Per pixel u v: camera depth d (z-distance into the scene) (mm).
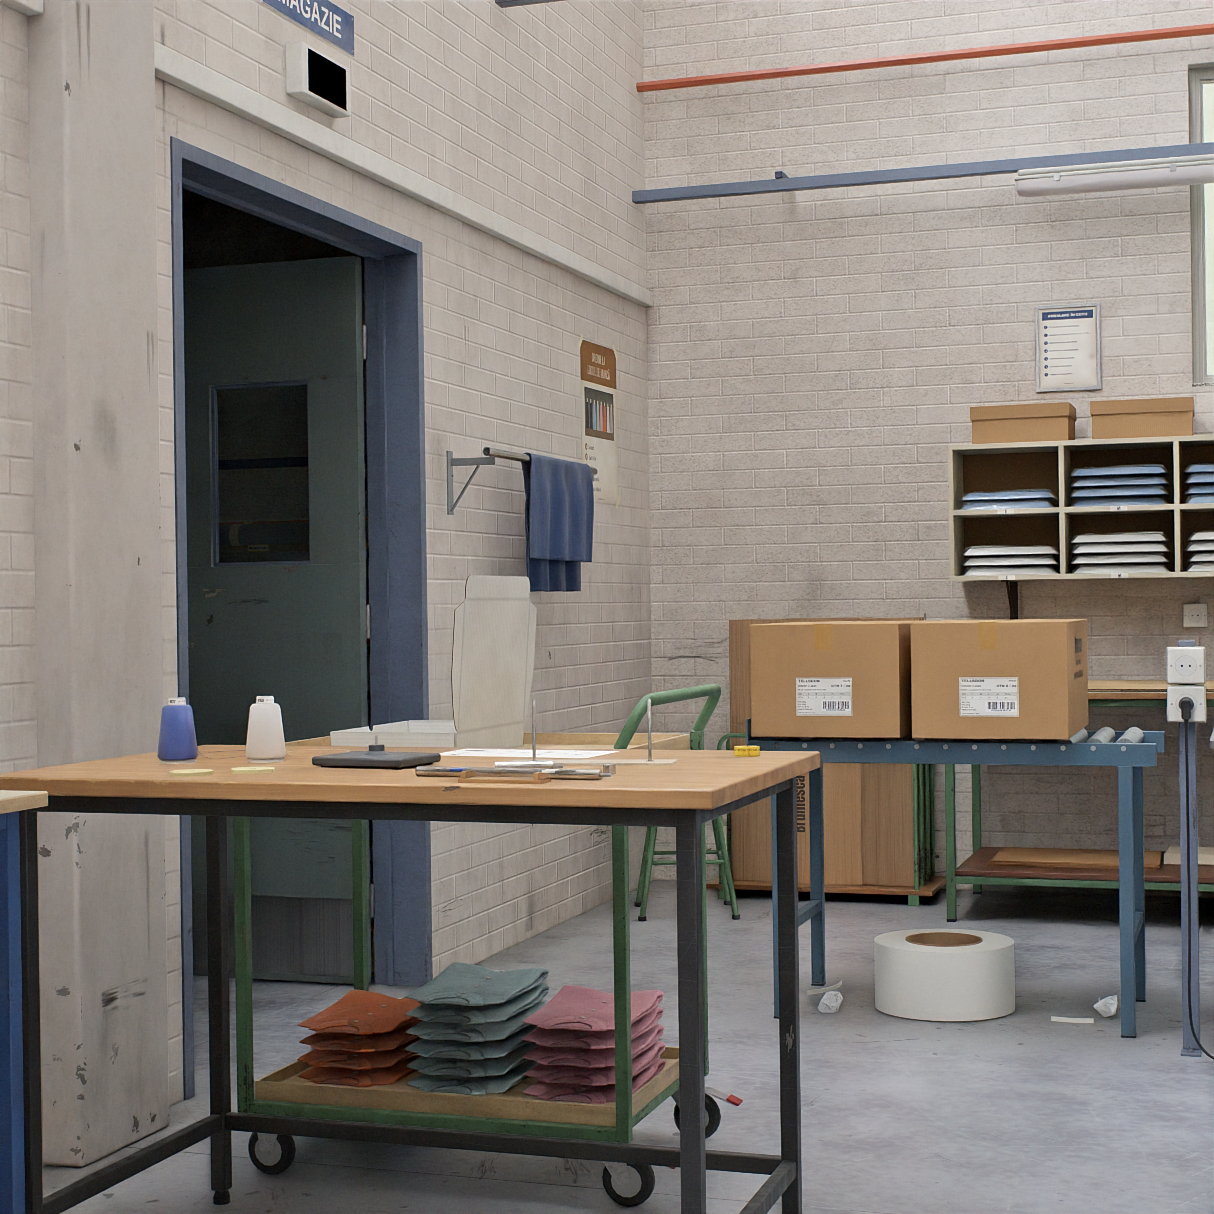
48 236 3892
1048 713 4927
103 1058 3957
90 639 3933
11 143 3850
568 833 6907
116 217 4042
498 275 6334
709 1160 3338
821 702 5113
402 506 5724
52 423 3891
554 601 6800
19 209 3873
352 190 5312
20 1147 2866
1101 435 7026
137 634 4098
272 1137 3812
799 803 7313
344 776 2963
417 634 5711
